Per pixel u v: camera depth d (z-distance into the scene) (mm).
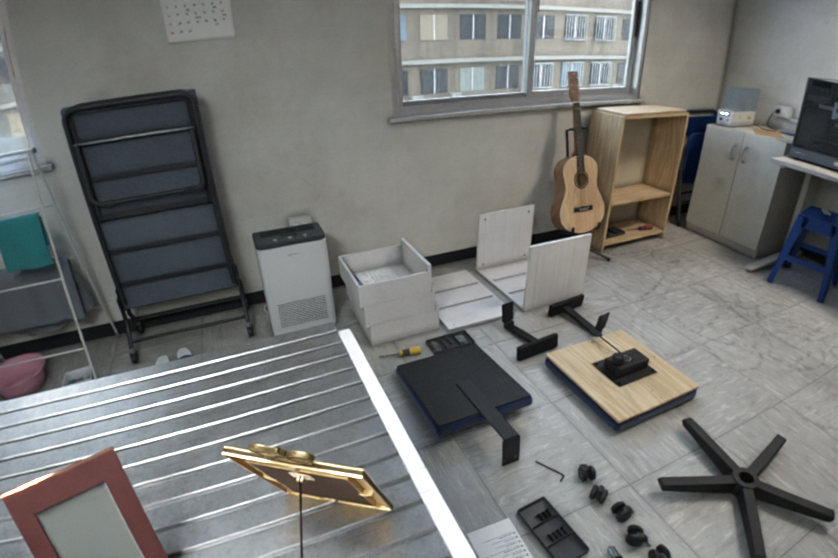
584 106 2892
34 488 501
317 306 2326
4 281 1901
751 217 2891
